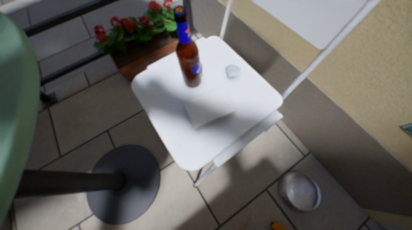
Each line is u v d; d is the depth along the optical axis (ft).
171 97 1.527
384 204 1.978
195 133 1.373
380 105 1.470
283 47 2.097
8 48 0.580
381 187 1.892
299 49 1.908
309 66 1.206
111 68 3.642
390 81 1.309
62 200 2.522
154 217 2.409
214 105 1.371
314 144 2.568
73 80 3.526
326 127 2.166
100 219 2.367
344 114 1.828
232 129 1.382
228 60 1.703
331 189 2.514
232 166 2.700
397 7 1.054
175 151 1.313
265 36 2.263
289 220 2.355
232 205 2.458
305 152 2.768
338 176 2.469
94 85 3.455
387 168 1.705
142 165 2.664
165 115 1.450
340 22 0.938
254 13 2.205
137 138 2.937
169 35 3.446
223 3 2.658
